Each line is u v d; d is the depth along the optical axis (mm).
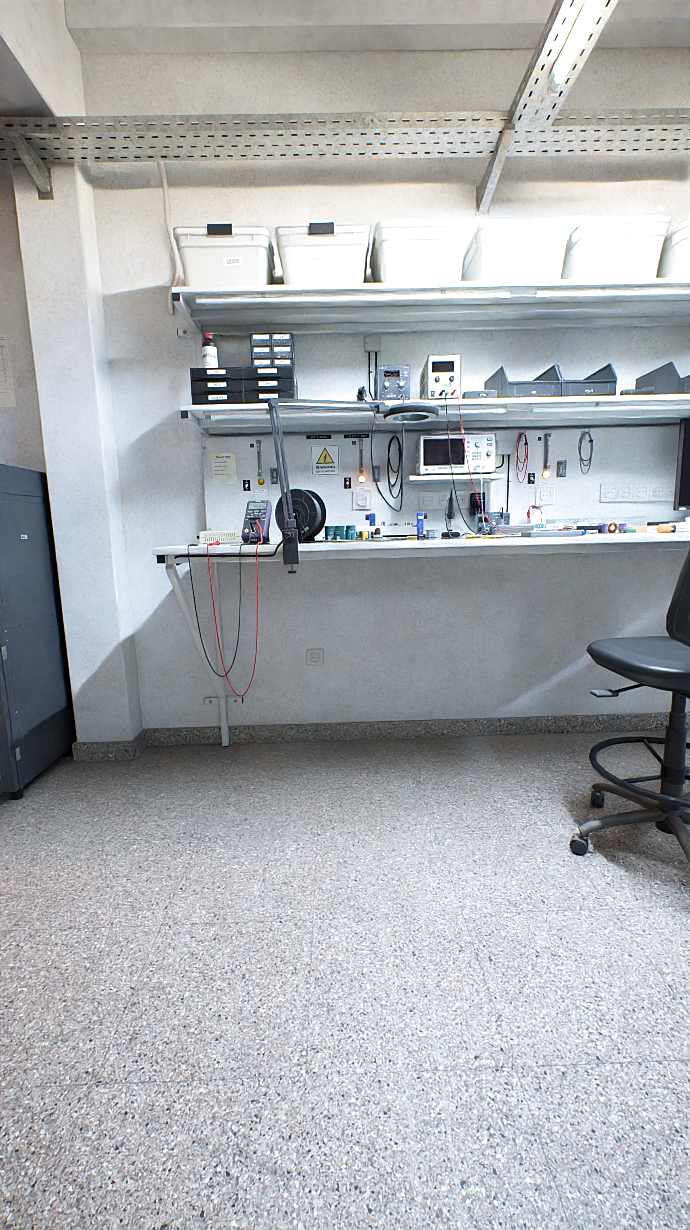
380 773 2195
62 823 1874
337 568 2426
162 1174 837
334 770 2234
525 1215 776
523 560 2437
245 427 2271
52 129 1831
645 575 2460
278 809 1931
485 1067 990
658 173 2183
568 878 1513
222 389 2091
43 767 2172
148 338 2249
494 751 2381
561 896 1440
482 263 1942
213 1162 851
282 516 1767
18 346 2244
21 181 2010
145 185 2153
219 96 2107
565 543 1628
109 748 2374
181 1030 1079
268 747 2490
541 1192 802
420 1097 940
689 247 1925
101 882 1548
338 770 2233
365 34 2017
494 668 2519
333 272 1922
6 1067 1013
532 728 2557
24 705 2050
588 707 2561
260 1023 1090
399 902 1433
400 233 1883
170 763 2343
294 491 1731
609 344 2289
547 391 1998
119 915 1412
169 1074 992
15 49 1628
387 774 2185
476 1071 983
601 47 2098
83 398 2142
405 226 1875
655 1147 856
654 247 1917
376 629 2477
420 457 2118
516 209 2195
